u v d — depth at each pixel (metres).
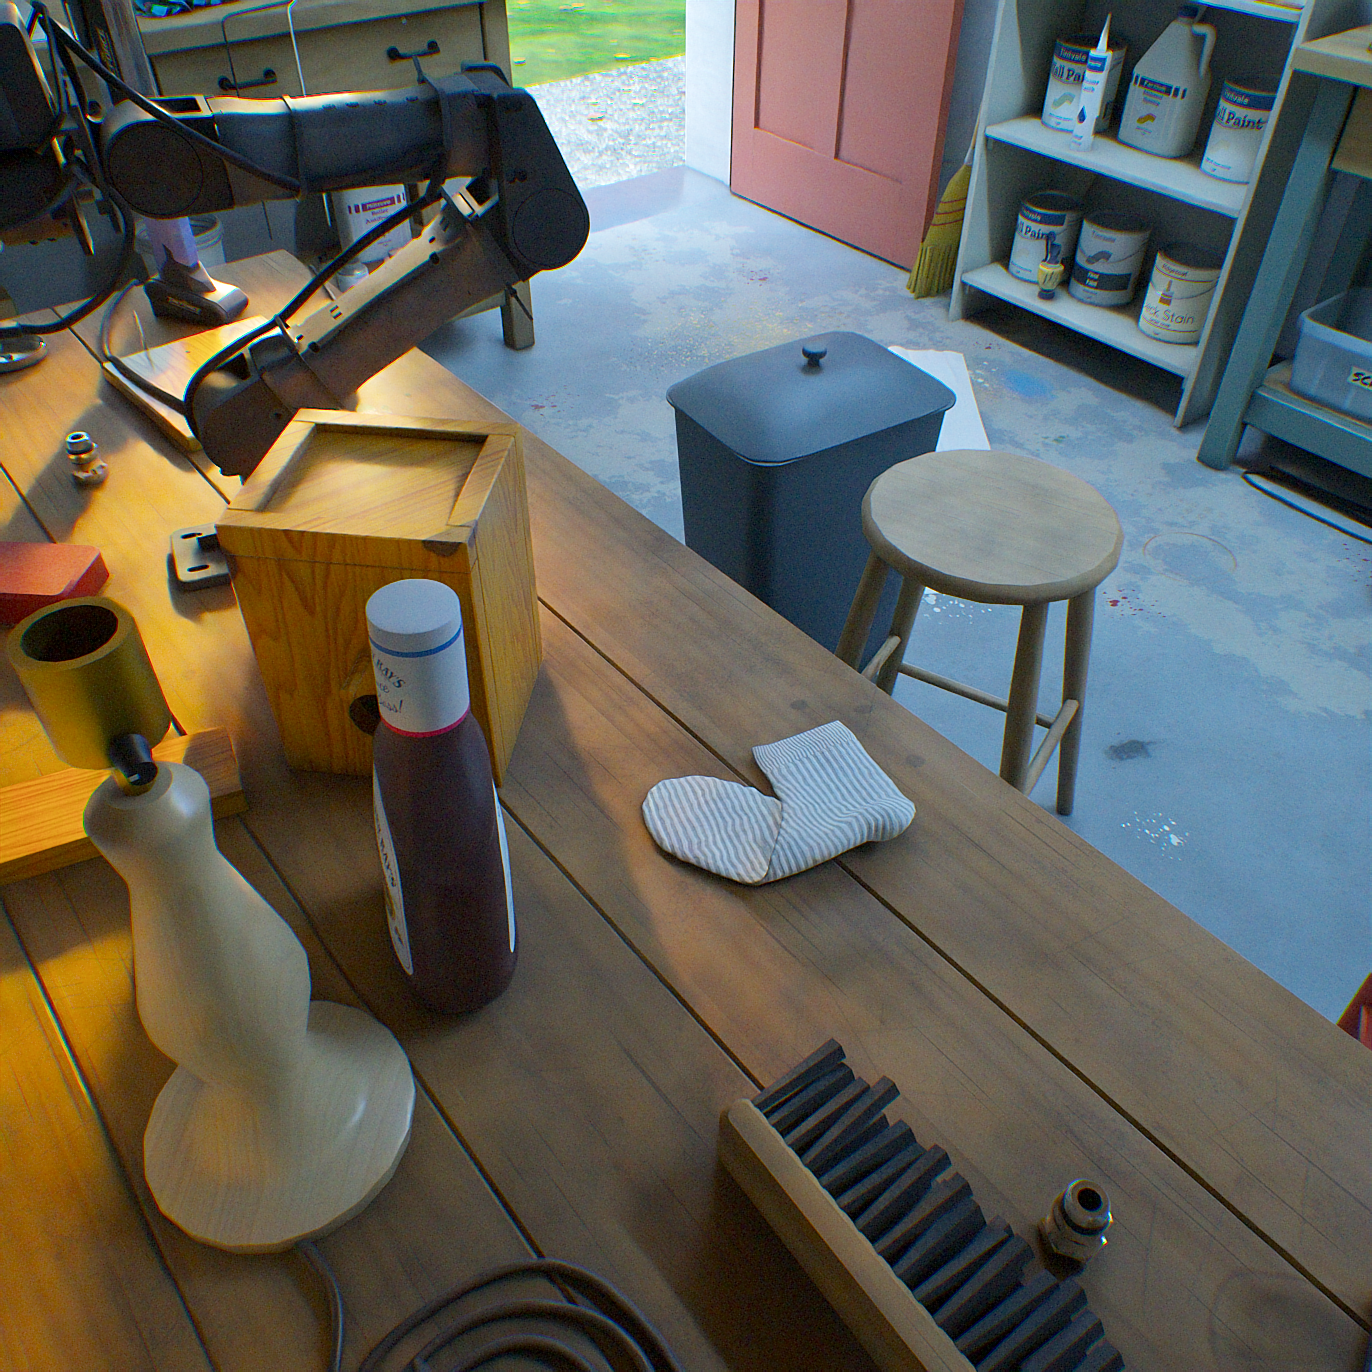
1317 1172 0.573
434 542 0.632
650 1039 0.624
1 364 1.162
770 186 3.907
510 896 0.607
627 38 5.616
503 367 3.113
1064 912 0.688
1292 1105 0.599
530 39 5.588
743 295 3.460
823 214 3.769
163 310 1.261
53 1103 0.594
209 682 0.831
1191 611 2.360
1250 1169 0.574
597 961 0.660
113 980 0.648
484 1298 0.527
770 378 1.810
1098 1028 0.631
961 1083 0.606
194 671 0.840
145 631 0.872
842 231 3.735
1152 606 2.371
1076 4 2.962
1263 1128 0.589
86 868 0.706
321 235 3.257
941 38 3.159
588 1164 0.573
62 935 0.670
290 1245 0.538
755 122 3.849
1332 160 2.298
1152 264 3.151
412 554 0.639
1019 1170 0.572
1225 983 0.652
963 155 3.481
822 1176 0.534
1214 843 1.908
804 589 1.950
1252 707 2.151
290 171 0.762
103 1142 0.579
